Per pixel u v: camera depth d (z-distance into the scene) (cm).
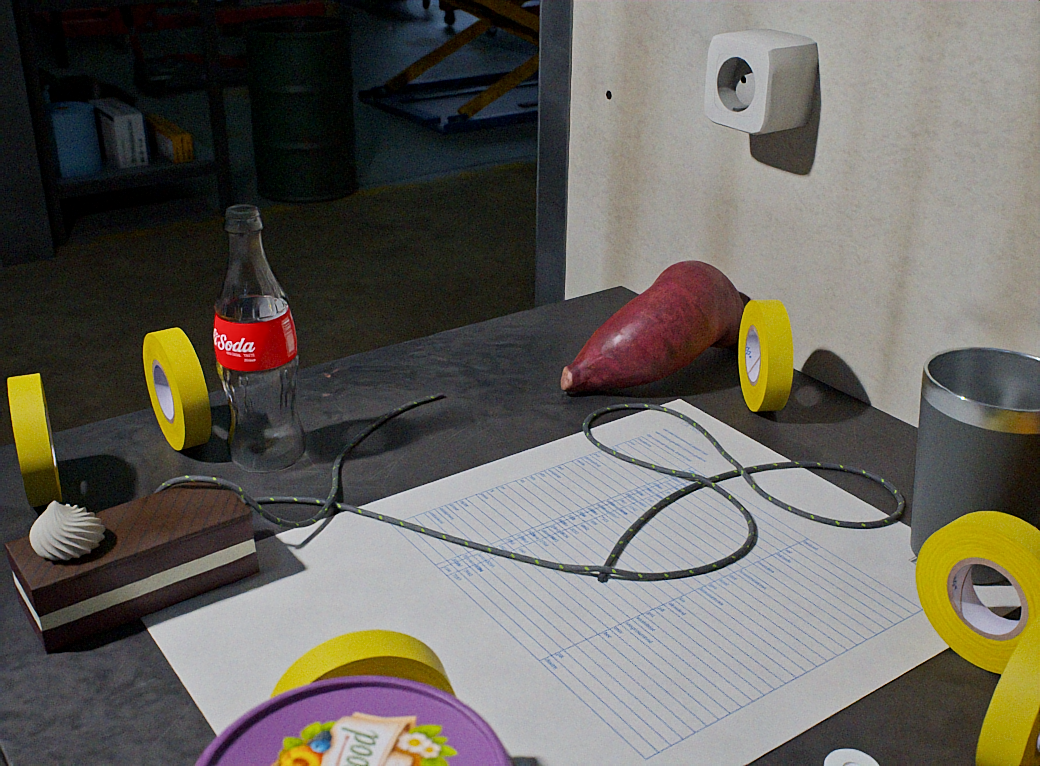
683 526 72.1
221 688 58.4
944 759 54.7
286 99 408.1
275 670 59.6
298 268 364.7
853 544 70.5
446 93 584.3
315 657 48.8
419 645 50.5
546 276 118.2
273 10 723.9
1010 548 57.2
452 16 770.5
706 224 97.4
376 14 811.9
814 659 60.9
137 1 371.0
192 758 54.2
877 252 83.5
